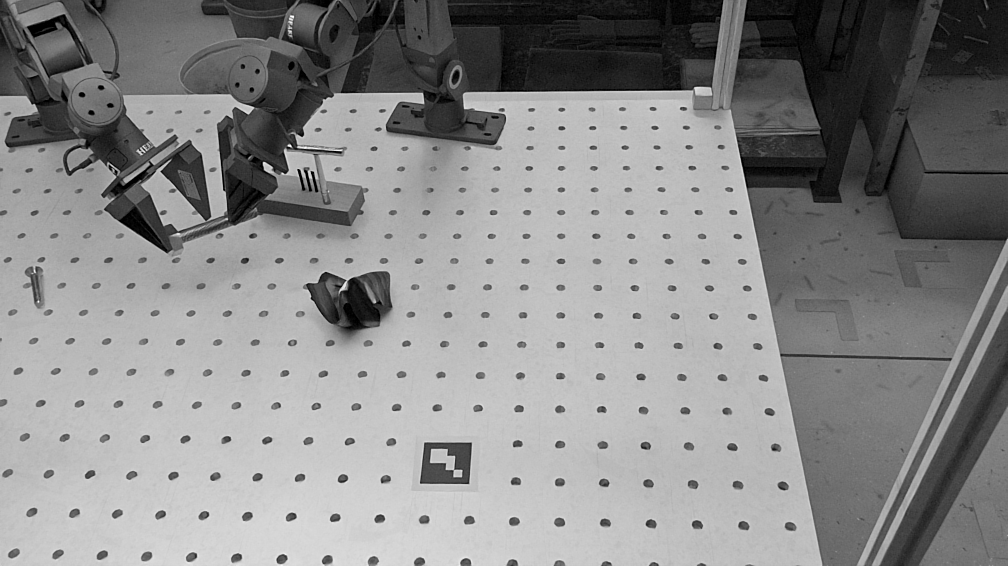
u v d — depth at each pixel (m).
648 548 1.039
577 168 1.495
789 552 1.029
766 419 1.151
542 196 1.452
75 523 1.090
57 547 1.069
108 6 3.496
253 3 3.088
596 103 1.613
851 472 2.005
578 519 1.067
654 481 1.097
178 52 3.258
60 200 1.492
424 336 1.265
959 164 2.326
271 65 1.127
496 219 1.420
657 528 1.055
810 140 2.561
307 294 1.328
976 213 2.406
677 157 1.504
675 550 1.036
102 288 1.353
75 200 1.491
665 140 1.535
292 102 1.195
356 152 1.546
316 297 1.255
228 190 1.230
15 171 1.548
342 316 1.225
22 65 1.453
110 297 1.340
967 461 0.636
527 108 1.611
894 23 2.776
